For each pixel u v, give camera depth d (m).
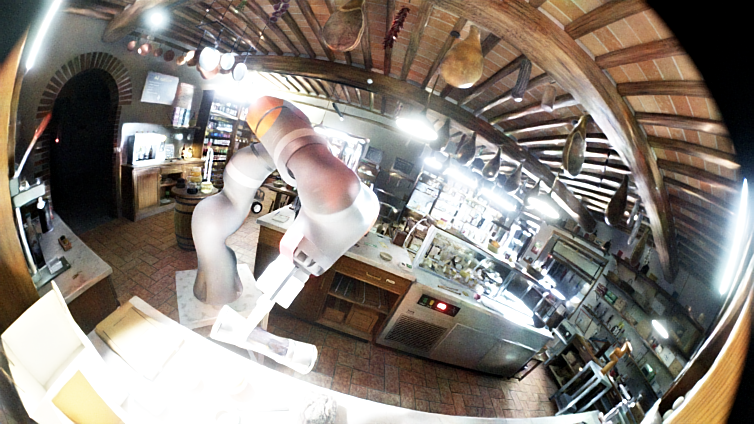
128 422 0.155
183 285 0.773
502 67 1.007
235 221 0.672
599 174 1.297
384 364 1.836
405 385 1.684
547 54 0.387
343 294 1.745
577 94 0.488
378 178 6.370
